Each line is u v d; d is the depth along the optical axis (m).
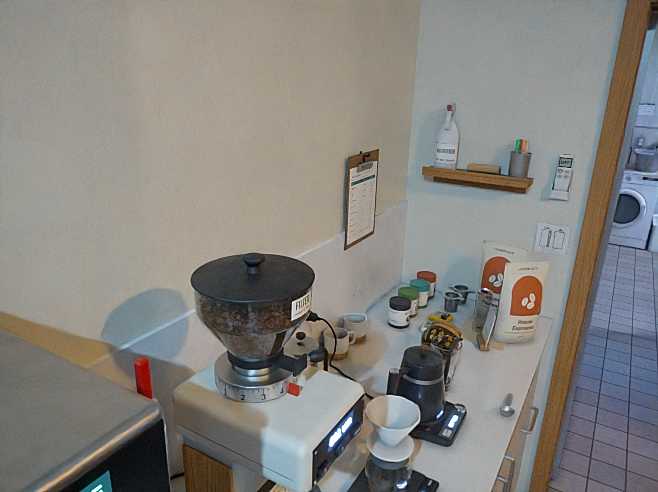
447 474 1.204
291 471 0.698
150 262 1.012
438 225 2.128
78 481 0.375
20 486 0.350
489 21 1.815
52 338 0.858
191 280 0.735
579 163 1.794
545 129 1.820
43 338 0.844
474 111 1.927
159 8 0.917
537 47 1.761
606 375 3.274
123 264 0.956
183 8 0.963
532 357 1.713
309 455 0.689
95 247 0.897
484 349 1.740
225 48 1.079
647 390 3.130
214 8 1.030
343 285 1.775
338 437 0.756
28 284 0.804
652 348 3.618
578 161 1.794
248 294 0.691
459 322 1.938
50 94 0.777
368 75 1.663
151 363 1.051
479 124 1.931
